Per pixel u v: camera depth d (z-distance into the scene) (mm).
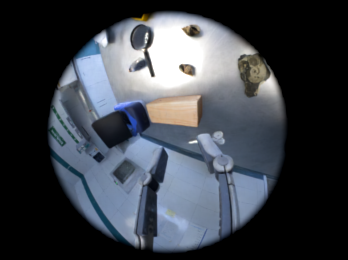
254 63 109
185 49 189
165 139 544
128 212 1039
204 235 672
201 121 325
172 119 284
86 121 1539
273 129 168
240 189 1081
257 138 224
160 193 1310
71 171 1270
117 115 357
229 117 251
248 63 121
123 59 307
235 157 331
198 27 117
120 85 439
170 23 143
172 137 491
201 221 859
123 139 427
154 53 237
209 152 51
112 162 1928
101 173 1664
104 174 1645
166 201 1191
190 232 751
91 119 1634
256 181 1069
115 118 357
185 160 1805
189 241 639
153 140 2441
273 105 139
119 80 416
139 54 261
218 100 240
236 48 121
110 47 282
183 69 230
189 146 461
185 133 415
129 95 455
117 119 365
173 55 217
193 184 1371
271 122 165
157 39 196
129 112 385
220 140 320
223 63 166
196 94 268
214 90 228
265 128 188
